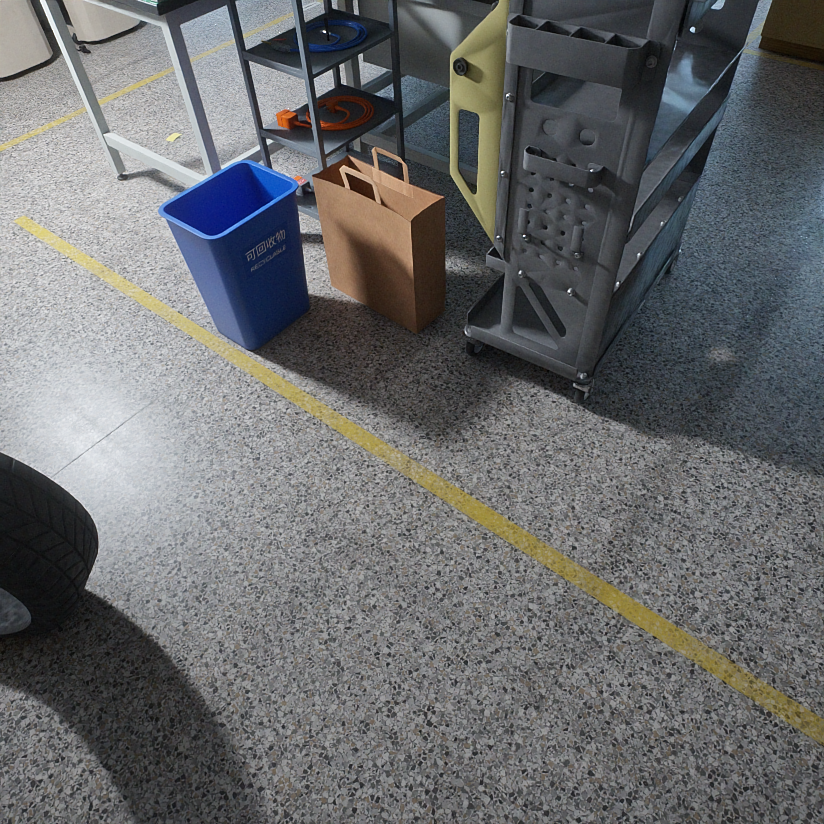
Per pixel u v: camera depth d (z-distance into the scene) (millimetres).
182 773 1307
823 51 3130
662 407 1847
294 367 2013
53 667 1455
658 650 1418
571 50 1170
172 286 2293
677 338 2017
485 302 1968
